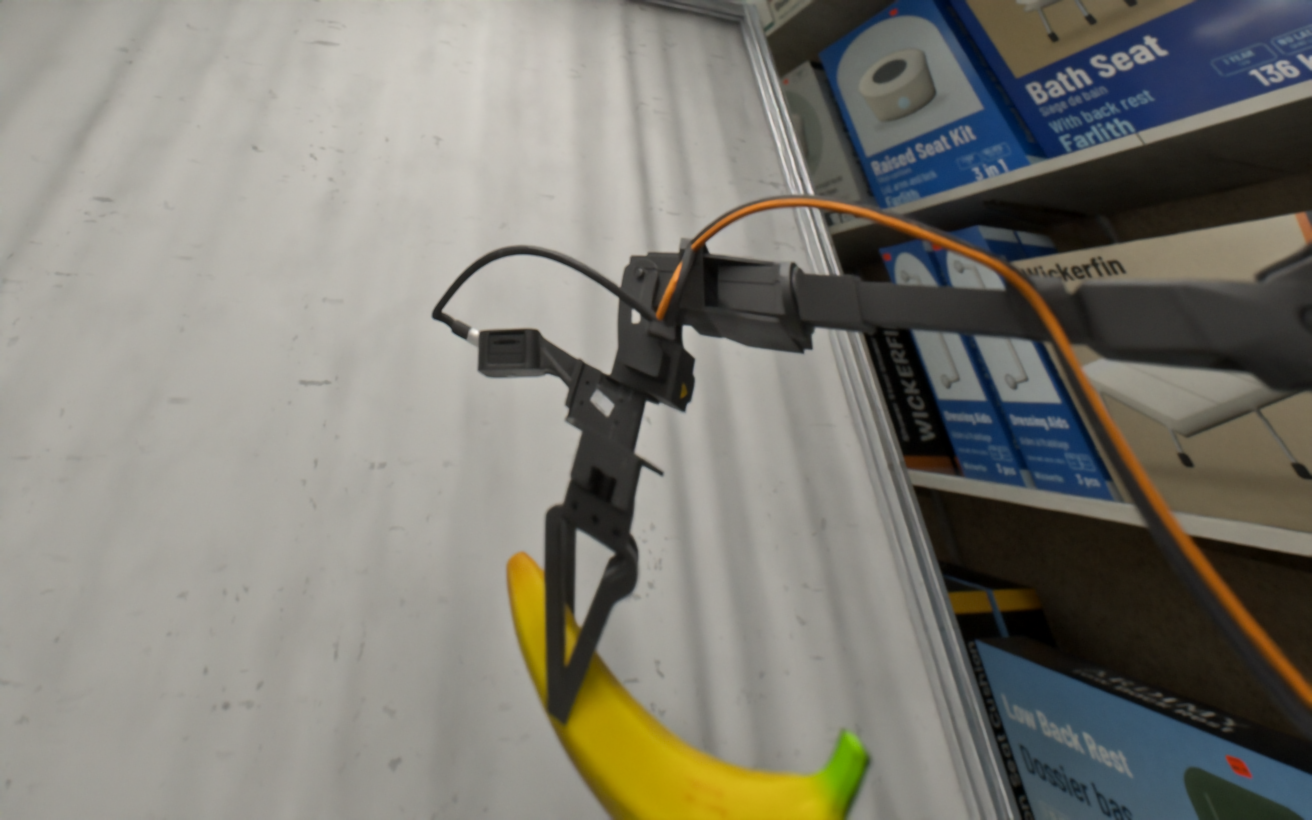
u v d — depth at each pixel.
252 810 0.372
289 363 0.524
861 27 1.349
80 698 0.376
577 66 0.850
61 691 0.376
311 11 0.768
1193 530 0.674
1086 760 0.741
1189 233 0.746
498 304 0.610
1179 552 0.206
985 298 0.274
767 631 0.515
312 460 0.484
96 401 0.474
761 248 0.752
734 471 0.585
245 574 0.432
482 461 0.521
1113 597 0.980
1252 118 0.707
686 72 0.915
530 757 0.422
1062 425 0.834
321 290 0.564
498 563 0.485
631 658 0.477
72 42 0.643
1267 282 0.208
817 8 1.518
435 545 0.473
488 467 0.521
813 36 1.636
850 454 0.625
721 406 0.619
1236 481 0.667
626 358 0.349
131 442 0.462
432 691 0.421
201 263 0.553
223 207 0.589
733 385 0.638
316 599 0.443
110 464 0.452
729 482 0.575
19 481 0.428
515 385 0.573
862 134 1.285
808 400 0.649
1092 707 0.746
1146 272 0.779
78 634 0.392
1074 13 0.925
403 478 0.499
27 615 0.396
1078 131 0.887
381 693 0.420
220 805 0.364
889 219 0.276
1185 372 0.725
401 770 0.397
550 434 0.552
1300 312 0.202
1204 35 0.770
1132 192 0.961
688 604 0.500
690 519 0.546
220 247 0.563
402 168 0.677
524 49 0.845
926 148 1.128
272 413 0.499
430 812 0.387
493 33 0.837
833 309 0.309
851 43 1.369
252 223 0.584
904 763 0.484
